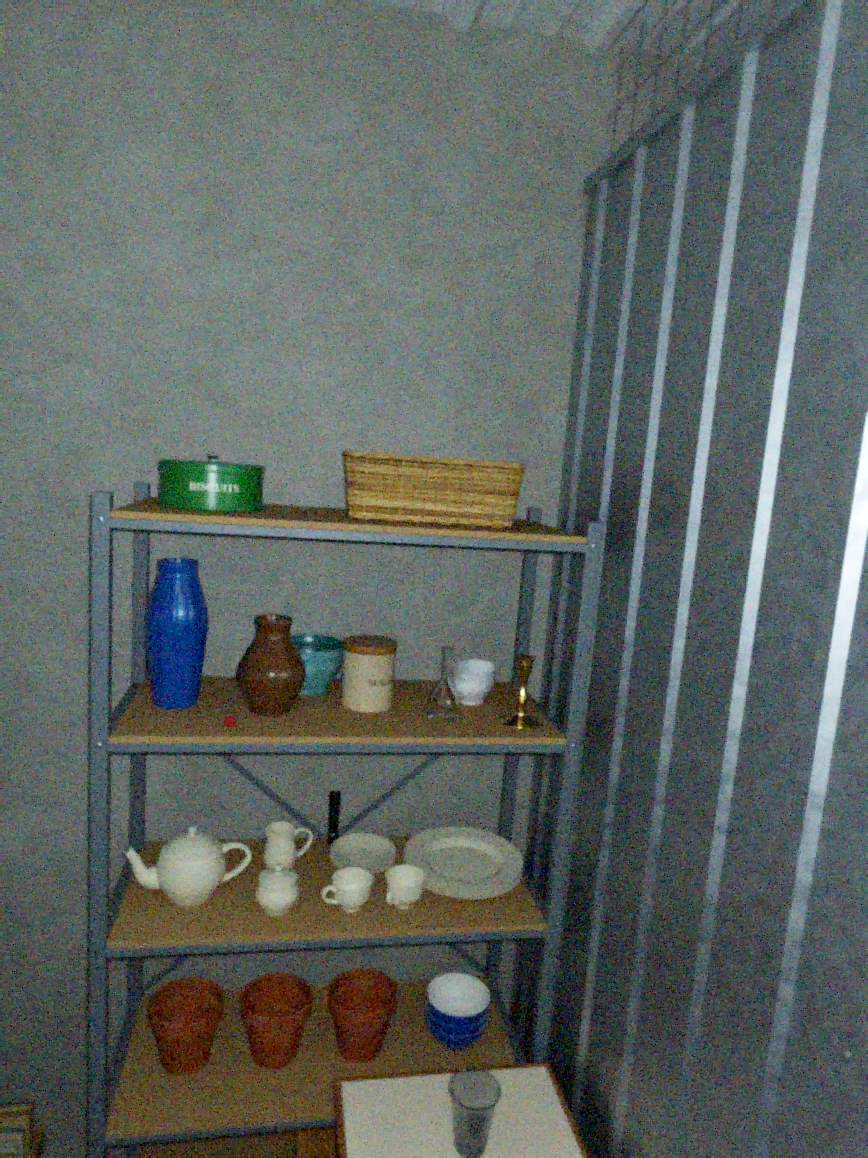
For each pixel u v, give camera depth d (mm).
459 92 1684
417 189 1701
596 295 1693
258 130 1625
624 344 1537
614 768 1488
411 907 1627
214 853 1581
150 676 1545
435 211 1715
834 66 964
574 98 1729
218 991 1714
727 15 1572
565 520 1789
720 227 1186
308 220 1671
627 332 1529
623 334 1536
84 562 1703
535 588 1902
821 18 973
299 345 1710
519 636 1879
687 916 1217
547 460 1854
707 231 1246
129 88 1570
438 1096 1522
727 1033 1099
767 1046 991
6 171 1555
